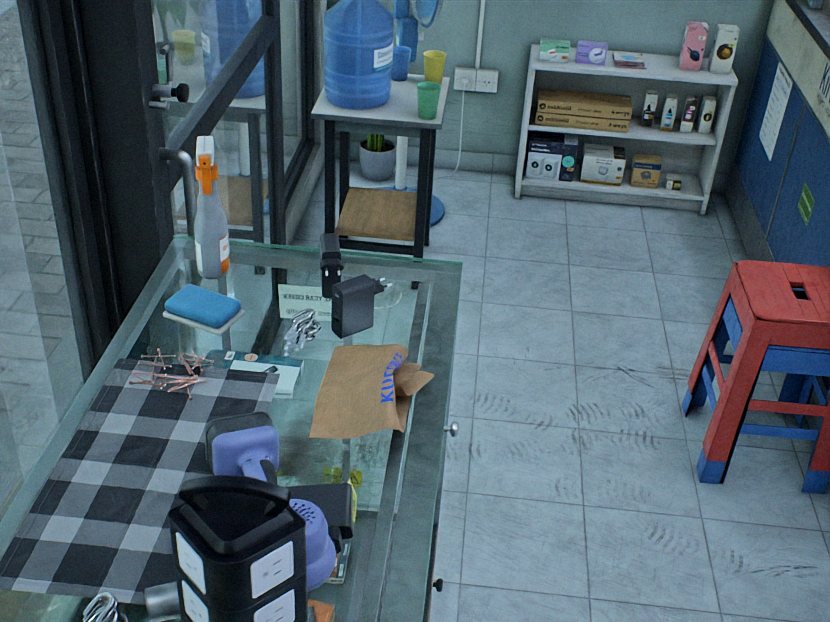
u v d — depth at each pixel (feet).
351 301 4.648
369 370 4.390
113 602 3.246
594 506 8.242
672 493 8.415
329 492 3.682
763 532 8.085
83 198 5.568
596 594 7.467
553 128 12.297
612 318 10.608
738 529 8.100
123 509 3.756
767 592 7.562
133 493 3.829
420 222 10.425
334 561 3.421
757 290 7.985
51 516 3.712
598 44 11.744
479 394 9.413
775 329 7.714
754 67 12.296
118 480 3.884
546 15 12.206
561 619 7.258
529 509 8.177
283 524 2.712
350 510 3.638
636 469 8.643
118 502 3.785
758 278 8.138
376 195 11.313
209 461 3.880
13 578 3.460
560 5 12.120
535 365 9.840
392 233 10.597
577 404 9.357
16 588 3.425
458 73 12.635
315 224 12.015
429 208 11.424
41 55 5.031
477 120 13.069
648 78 11.721
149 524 3.701
